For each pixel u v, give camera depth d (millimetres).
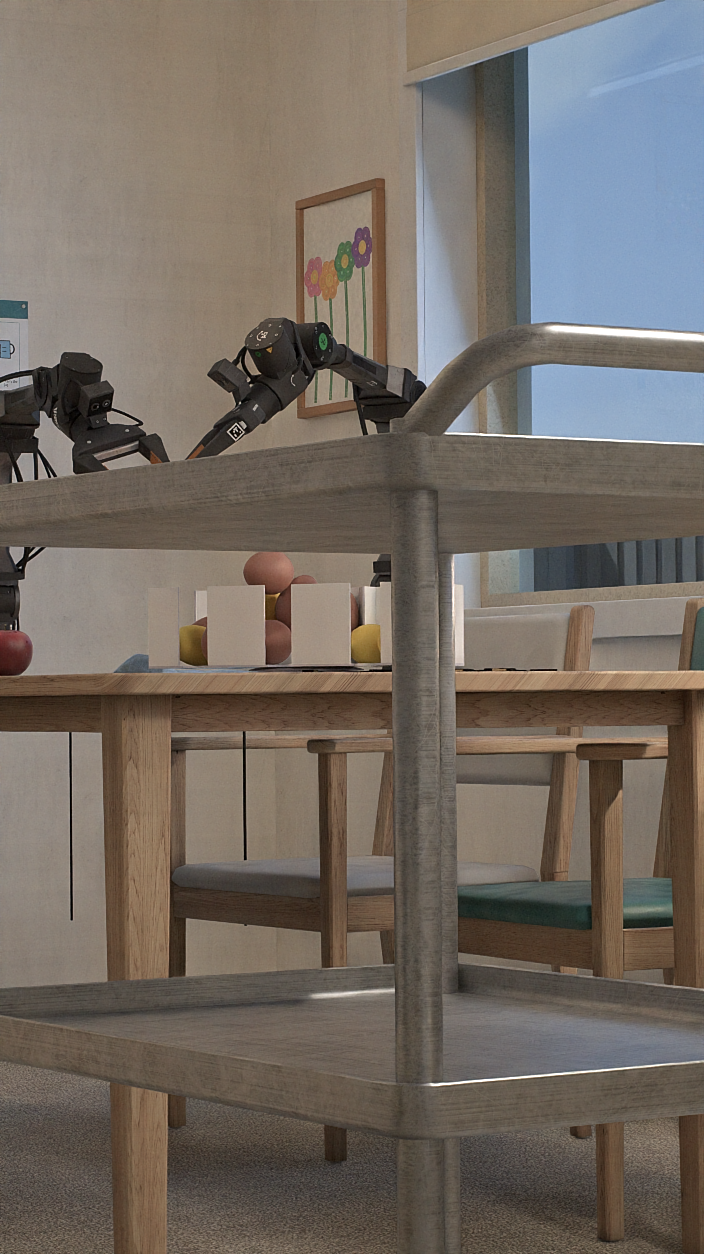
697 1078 1775
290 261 6888
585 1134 5326
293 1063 1977
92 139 6762
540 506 1857
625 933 4335
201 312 6878
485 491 1717
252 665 4186
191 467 1866
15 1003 2272
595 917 4330
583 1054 2013
